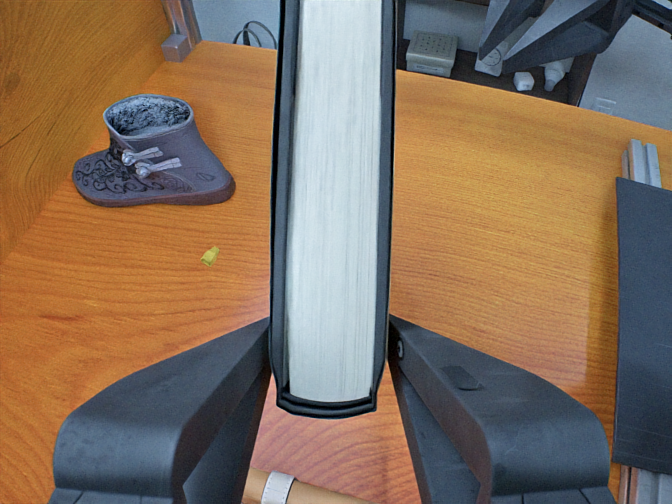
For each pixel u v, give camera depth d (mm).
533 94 1314
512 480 67
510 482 67
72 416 71
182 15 822
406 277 596
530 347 539
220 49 885
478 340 546
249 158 718
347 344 122
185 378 90
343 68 126
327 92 125
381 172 120
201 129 758
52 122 652
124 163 576
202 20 1673
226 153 726
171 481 66
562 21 220
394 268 604
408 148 720
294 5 124
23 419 502
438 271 599
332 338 122
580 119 753
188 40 866
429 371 98
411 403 118
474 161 703
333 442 488
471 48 1426
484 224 638
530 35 227
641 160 645
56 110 654
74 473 66
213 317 572
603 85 1376
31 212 656
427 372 99
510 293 579
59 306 584
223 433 111
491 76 1361
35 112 617
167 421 72
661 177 680
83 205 678
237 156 721
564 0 221
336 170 124
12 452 480
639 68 1288
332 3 127
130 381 86
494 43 248
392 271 601
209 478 101
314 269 123
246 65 852
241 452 107
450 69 1338
